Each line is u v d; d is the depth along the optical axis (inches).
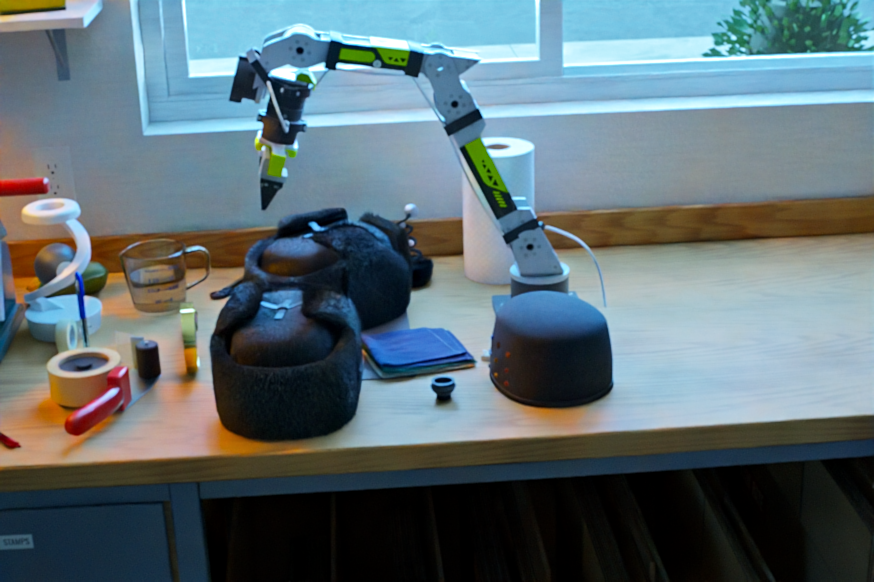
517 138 100.43
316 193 100.85
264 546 108.56
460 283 96.49
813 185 103.20
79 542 76.30
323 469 74.48
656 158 101.65
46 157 98.32
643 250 101.56
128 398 79.60
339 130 99.34
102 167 99.09
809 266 97.37
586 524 93.94
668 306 91.30
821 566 87.21
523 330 77.62
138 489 75.75
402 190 101.21
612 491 98.00
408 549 97.56
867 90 104.23
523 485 96.94
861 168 102.98
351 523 108.35
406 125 99.54
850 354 83.17
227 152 99.34
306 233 90.12
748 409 76.80
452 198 101.68
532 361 77.25
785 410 76.51
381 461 74.54
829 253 99.71
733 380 80.38
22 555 76.36
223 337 76.74
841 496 82.95
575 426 75.64
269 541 108.43
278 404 74.20
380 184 100.94
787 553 94.27
